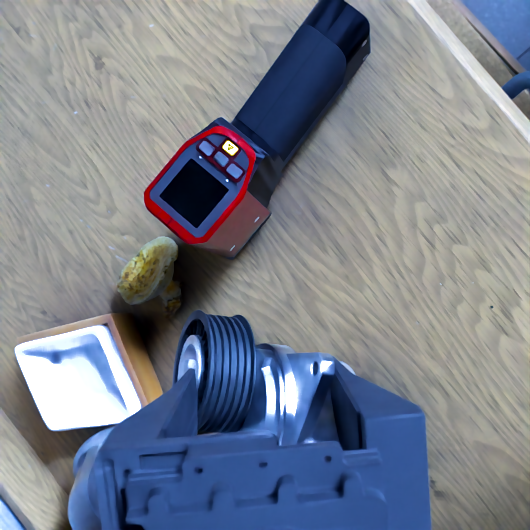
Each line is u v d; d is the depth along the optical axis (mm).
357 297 469
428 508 226
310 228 470
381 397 239
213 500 199
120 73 504
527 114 973
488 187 405
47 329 632
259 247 494
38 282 618
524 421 440
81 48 513
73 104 534
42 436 687
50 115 548
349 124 433
